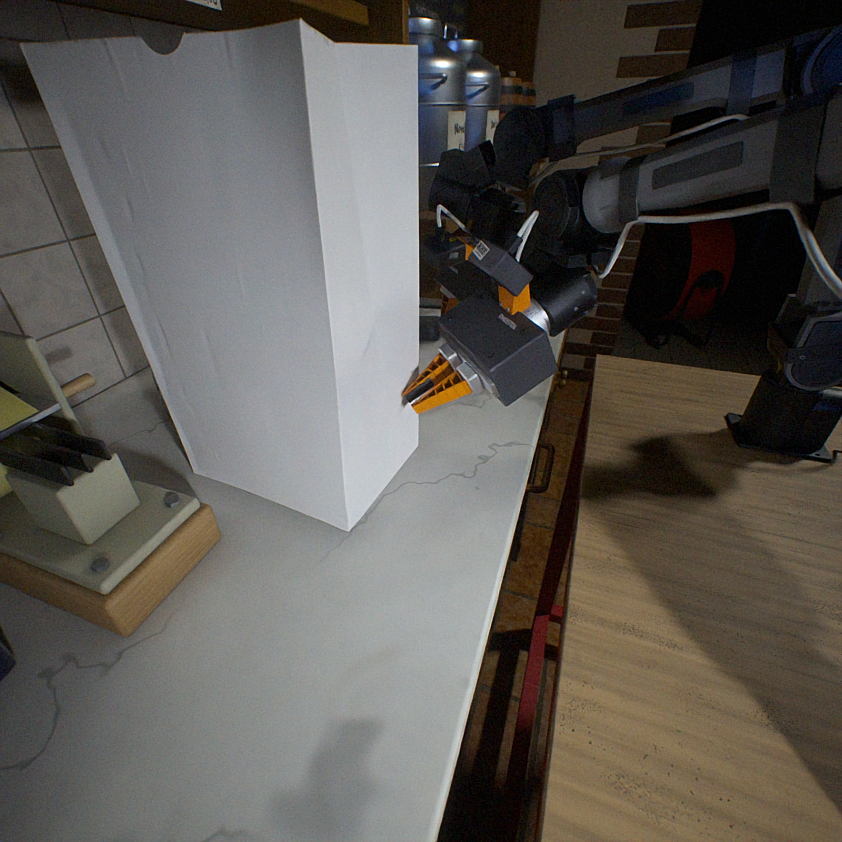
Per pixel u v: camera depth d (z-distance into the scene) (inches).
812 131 8.71
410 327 17.86
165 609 14.81
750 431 23.26
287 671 13.06
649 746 12.38
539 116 19.00
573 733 12.68
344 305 13.52
